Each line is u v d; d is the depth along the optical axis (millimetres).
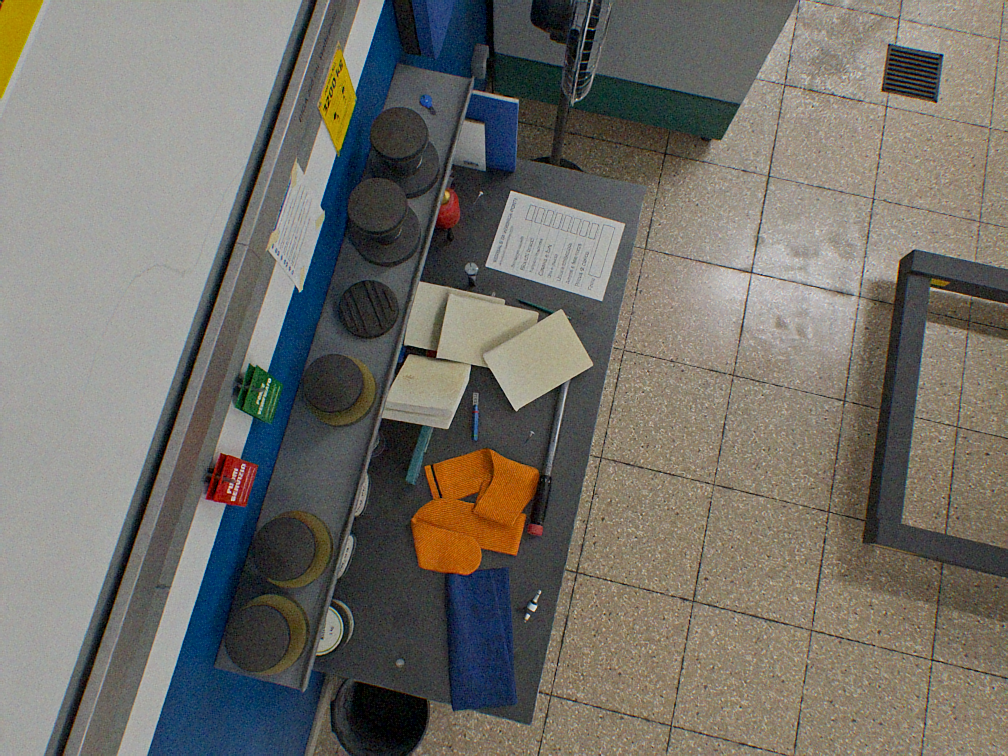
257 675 1319
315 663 1637
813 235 2795
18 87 580
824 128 2890
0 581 696
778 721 2432
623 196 1875
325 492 1388
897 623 2498
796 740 2420
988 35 2979
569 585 2523
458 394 1626
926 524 2568
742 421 2644
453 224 1842
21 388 663
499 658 1636
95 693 870
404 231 1469
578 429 1749
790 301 2740
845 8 3005
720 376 2679
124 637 900
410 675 1632
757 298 2742
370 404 1399
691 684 2456
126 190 748
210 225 938
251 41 932
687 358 2693
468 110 1665
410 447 1739
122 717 1014
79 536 809
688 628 2494
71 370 728
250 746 1694
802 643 2484
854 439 2631
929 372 2683
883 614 2504
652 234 2796
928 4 3009
